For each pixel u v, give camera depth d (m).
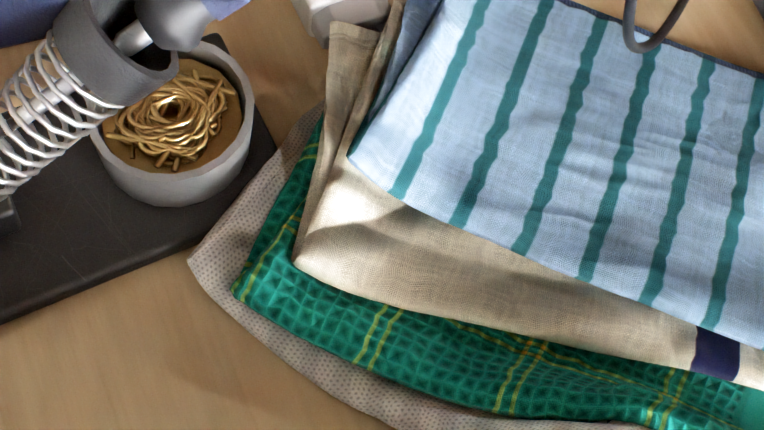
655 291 0.399
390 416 0.385
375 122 0.408
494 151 0.424
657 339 0.396
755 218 0.428
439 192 0.407
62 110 0.425
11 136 0.354
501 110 0.434
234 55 0.456
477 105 0.433
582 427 0.360
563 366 0.396
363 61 0.435
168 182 0.391
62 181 0.412
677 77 0.464
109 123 0.405
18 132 0.384
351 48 0.435
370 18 0.446
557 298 0.403
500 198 0.412
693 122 0.452
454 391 0.381
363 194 0.408
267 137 0.428
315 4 0.442
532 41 0.464
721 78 0.468
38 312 0.402
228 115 0.411
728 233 0.422
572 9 0.478
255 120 0.431
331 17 0.444
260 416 0.395
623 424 0.366
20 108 0.362
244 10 0.466
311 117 0.440
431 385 0.383
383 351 0.385
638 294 0.400
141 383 0.395
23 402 0.388
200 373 0.399
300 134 0.433
